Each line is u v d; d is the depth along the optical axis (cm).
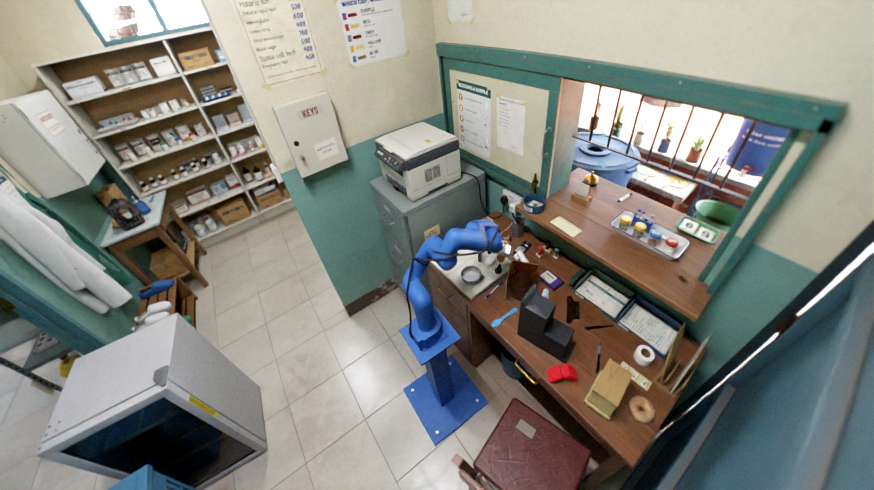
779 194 74.1
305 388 194.1
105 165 253.5
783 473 39.1
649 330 120.3
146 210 235.7
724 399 103.5
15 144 157.4
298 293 259.6
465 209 186.9
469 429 168.3
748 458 59.7
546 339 115.1
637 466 142.8
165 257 252.5
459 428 169.2
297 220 346.3
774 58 67.0
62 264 151.1
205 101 262.1
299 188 164.5
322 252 193.4
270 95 134.5
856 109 59.4
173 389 113.9
